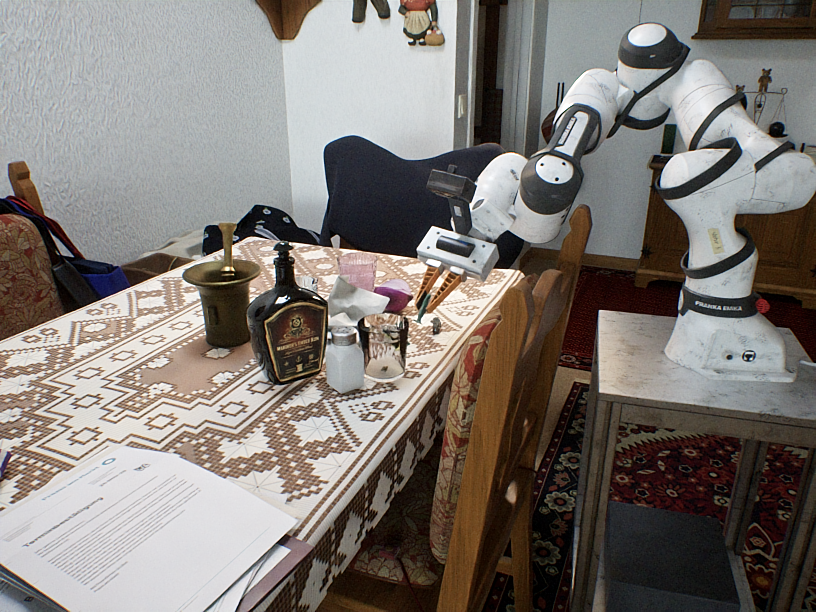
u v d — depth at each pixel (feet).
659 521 4.853
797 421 3.389
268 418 3.093
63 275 5.232
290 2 8.377
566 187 3.495
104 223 6.409
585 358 9.259
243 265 3.943
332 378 3.341
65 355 3.717
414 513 3.786
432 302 3.581
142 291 4.705
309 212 9.426
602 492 3.846
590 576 4.087
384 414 3.106
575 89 4.170
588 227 3.688
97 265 5.371
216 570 2.116
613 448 3.724
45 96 5.629
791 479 6.666
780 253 10.877
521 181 3.579
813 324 10.440
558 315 3.664
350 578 3.489
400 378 3.464
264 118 8.559
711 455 7.055
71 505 2.351
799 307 11.125
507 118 11.680
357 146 6.246
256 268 3.861
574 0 11.823
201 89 7.391
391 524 3.699
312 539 2.342
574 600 4.187
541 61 12.134
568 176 3.506
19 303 4.927
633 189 12.547
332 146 6.345
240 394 3.306
